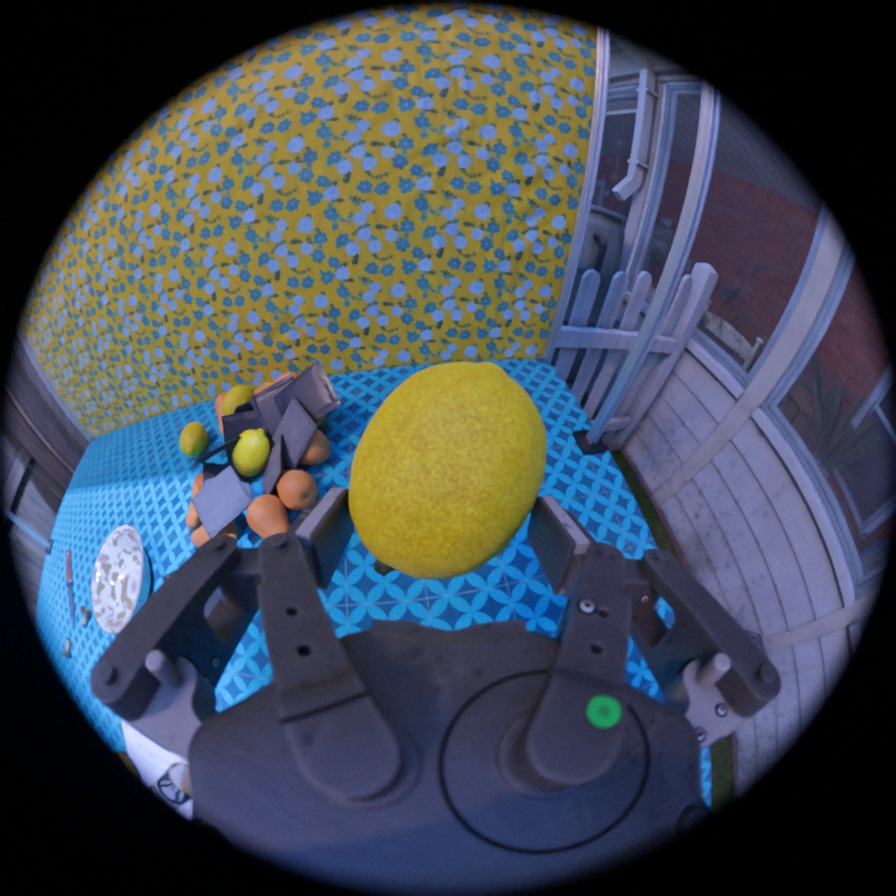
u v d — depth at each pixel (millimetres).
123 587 247
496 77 160
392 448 82
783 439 525
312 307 498
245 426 456
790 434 500
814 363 933
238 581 54
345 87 150
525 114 228
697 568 971
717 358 804
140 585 227
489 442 81
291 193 297
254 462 416
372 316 550
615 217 777
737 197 1026
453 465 78
